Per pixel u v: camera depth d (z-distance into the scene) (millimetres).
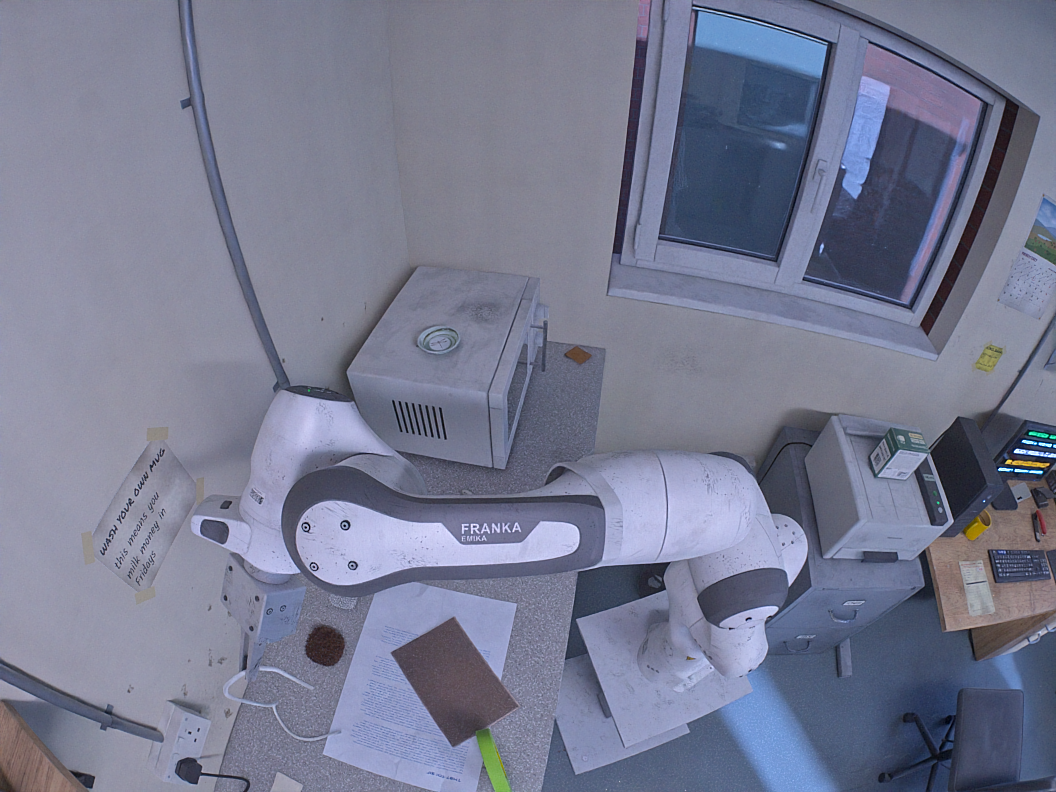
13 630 233
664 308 1357
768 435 1644
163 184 449
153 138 402
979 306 1060
